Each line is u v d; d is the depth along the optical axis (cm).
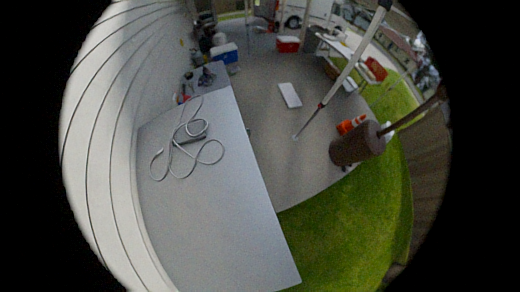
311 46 227.4
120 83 27.6
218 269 21.7
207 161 35.7
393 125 55.6
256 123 171.4
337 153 133.0
